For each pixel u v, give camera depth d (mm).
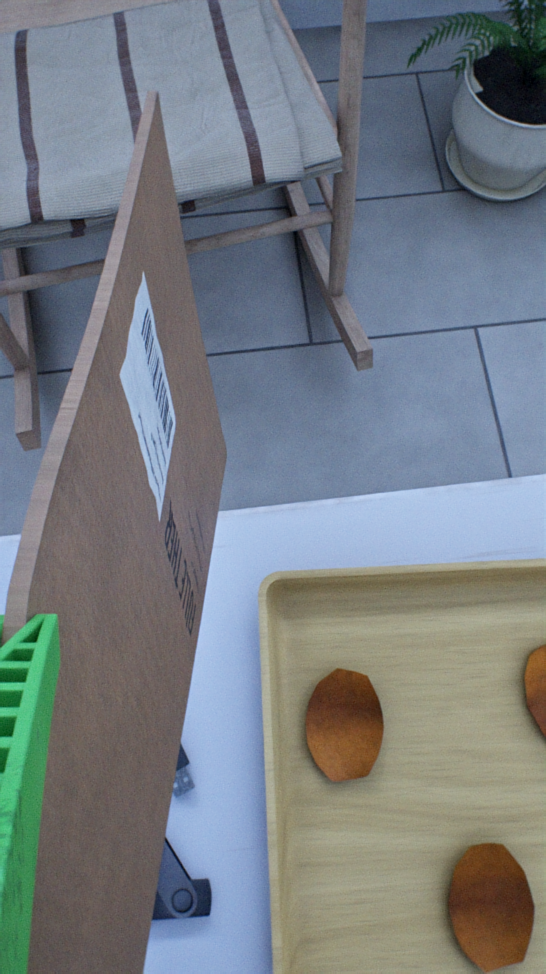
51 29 996
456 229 1398
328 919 400
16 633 129
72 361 1310
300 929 398
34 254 1381
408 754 426
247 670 443
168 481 285
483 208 1413
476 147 1303
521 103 1261
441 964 393
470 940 393
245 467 1246
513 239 1391
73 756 169
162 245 276
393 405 1283
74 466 165
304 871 407
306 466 1247
